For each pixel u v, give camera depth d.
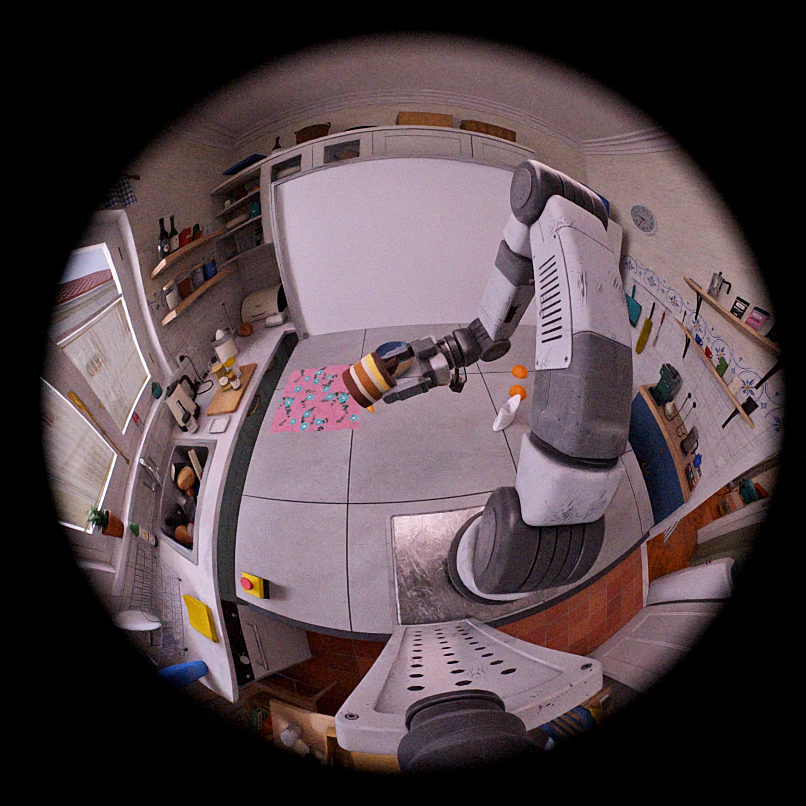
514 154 0.658
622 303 0.117
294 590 0.409
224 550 0.516
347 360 1.039
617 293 0.117
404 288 1.078
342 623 0.359
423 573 0.284
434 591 0.262
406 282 1.055
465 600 0.248
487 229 0.852
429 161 0.578
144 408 0.541
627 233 0.753
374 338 1.154
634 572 0.697
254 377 0.978
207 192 0.417
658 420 0.744
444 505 0.600
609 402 0.123
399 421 0.800
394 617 0.378
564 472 0.129
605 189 0.618
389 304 1.137
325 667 0.531
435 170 0.619
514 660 0.052
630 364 0.121
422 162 0.582
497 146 0.624
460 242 0.909
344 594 0.424
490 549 0.168
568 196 0.106
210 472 0.619
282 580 0.424
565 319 0.136
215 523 0.497
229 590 0.402
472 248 0.931
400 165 0.592
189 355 0.899
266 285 1.549
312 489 0.631
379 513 0.588
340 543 0.525
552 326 0.155
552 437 0.144
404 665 0.075
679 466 0.492
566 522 0.141
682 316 0.519
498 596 0.186
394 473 0.671
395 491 0.633
